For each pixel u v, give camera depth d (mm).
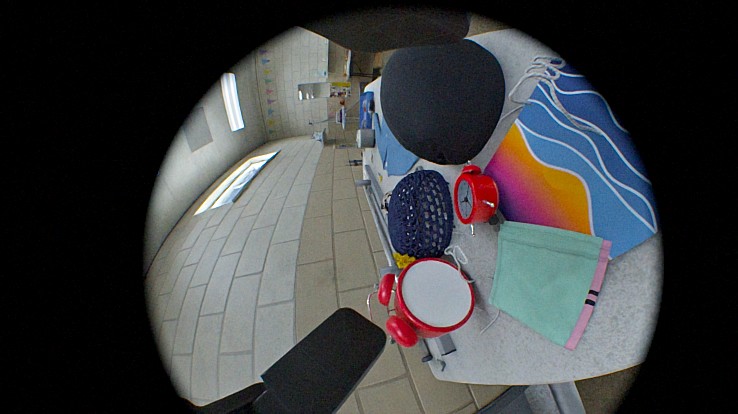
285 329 522
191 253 599
